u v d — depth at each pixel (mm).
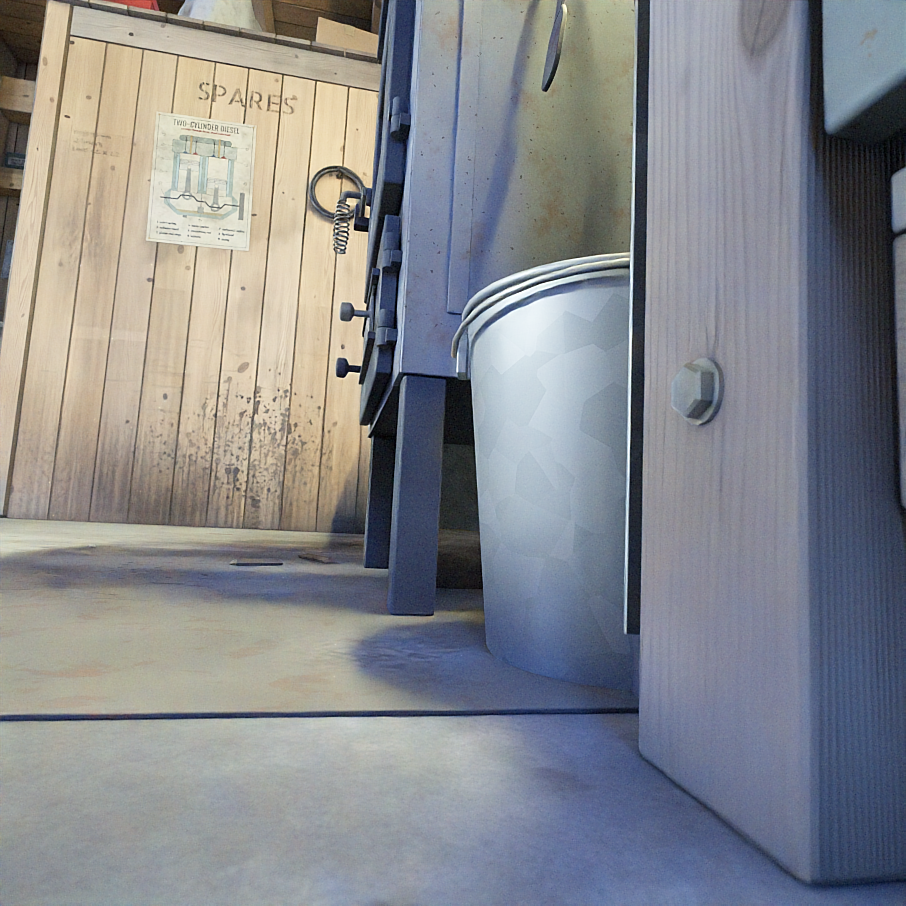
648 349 253
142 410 2490
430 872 155
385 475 987
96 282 2505
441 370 552
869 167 180
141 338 2516
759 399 184
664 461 234
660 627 229
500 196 580
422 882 150
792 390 171
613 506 327
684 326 227
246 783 199
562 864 161
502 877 154
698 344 218
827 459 167
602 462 329
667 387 236
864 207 178
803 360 170
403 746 238
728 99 210
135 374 2498
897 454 172
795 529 166
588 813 191
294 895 143
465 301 560
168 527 2274
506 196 581
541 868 159
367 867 155
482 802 194
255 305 2621
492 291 376
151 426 2490
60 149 2528
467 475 1100
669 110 250
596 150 606
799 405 169
